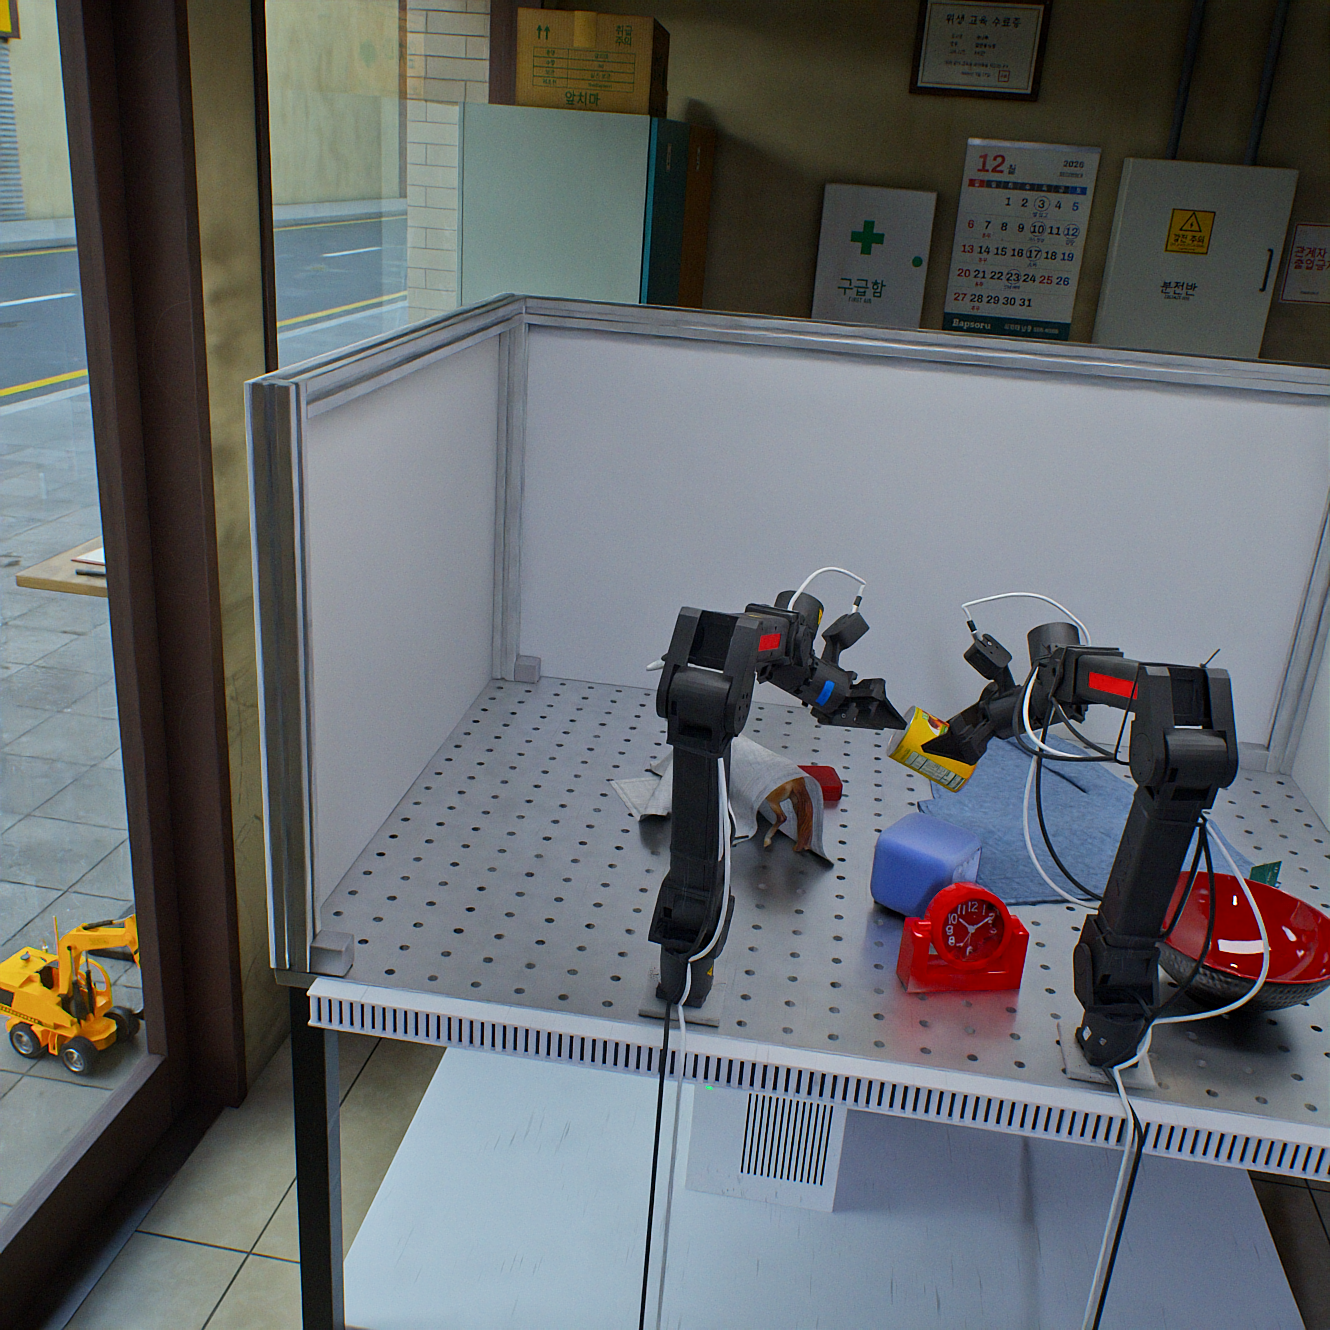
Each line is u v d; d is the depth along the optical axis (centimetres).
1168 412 206.8
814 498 219.6
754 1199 201.8
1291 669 214.2
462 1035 146.3
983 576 220.1
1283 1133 136.6
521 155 291.3
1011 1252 195.8
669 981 147.2
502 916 163.8
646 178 288.6
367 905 164.0
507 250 299.0
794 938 163.8
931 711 229.7
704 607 229.0
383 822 183.6
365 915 161.9
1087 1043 143.4
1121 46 345.0
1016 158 357.9
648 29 287.6
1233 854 191.8
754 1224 197.4
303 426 130.6
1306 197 349.8
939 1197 205.3
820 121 363.5
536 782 198.6
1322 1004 158.5
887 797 202.2
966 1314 184.6
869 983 155.9
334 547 153.4
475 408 204.9
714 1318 181.0
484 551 220.3
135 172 188.2
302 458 131.3
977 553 218.9
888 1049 144.5
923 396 211.3
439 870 173.0
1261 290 345.4
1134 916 137.1
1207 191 342.0
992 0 345.2
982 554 218.8
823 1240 195.4
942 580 221.3
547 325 216.0
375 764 177.2
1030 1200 206.0
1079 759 137.2
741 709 134.1
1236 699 221.2
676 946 146.6
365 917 161.5
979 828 190.7
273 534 132.5
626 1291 184.2
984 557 218.9
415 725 193.1
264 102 206.6
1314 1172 137.3
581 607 232.3
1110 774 214.0
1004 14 345.8
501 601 229.9
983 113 356.0
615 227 293.2
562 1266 187.5
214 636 213.5
